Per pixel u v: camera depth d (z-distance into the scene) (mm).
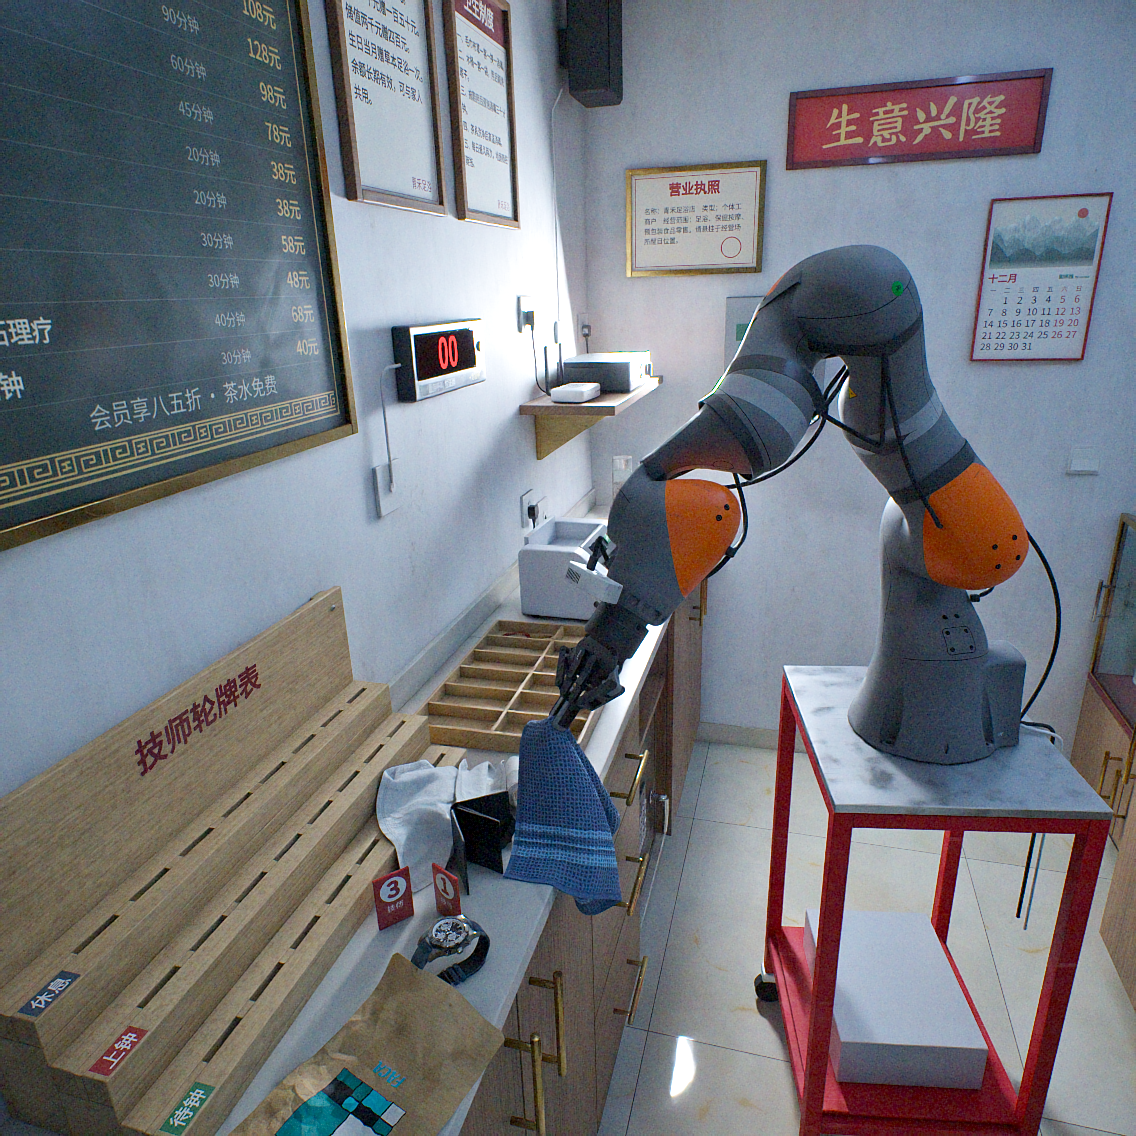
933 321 2322
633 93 2339
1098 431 2299
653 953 2037
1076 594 2460
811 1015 1350
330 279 1156
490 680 1530
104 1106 687
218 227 936
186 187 884
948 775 1245
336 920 909
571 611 1796
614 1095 1682
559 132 2182
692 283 2467
